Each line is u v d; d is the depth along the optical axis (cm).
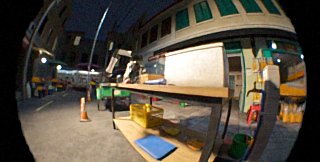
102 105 271.1
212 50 37.1
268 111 25.8
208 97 28.3
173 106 365.9
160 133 101.5
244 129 114.5
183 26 447.6
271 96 25.1
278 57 180.7
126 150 83.3
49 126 52.6
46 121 55.8
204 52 40.2
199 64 42.3
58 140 44.7
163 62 477.9
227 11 244.1
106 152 70.1
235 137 73.6
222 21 283.6
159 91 47.2
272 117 22.1
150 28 725.8
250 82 220.6
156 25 648.7
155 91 49.6
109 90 207.5
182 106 356.1
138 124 123.3
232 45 265.3
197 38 250.7
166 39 562.6
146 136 88.1
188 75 46.8
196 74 43.5
